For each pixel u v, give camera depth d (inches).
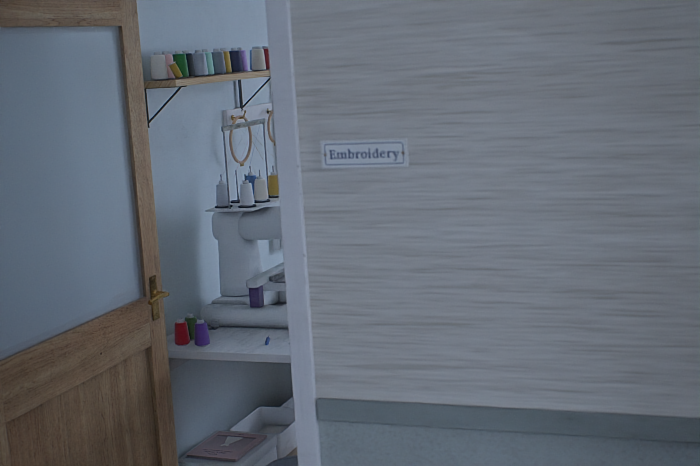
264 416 189.02
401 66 89.54
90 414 136.47
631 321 86.86
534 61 85.94
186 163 171.54
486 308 90.63
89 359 135.33
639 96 83.77
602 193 85.92
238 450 165.47
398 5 88.77
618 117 84.55
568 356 89.02
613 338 87.56
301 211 94.09
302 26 91.77
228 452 164.90
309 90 92.52
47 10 127.50
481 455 92.96
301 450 97.95
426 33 88.39
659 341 86.40
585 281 87.53
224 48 173.05
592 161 85.76
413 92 89.58
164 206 165.24
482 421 91.74
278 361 151.55
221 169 182.58
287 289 95.72
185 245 171.21
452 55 88.00
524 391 90.75
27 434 124.82
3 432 120.02
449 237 90.65
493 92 87.41
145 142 147.60
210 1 179.04
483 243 89.78
